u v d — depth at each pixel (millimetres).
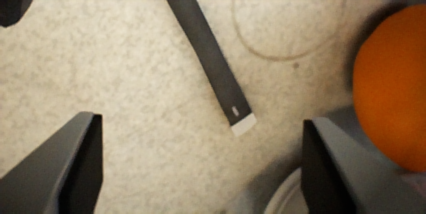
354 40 253
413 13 234
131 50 222
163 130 249
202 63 227
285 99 261
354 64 246
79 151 101
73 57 216
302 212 249
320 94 266
